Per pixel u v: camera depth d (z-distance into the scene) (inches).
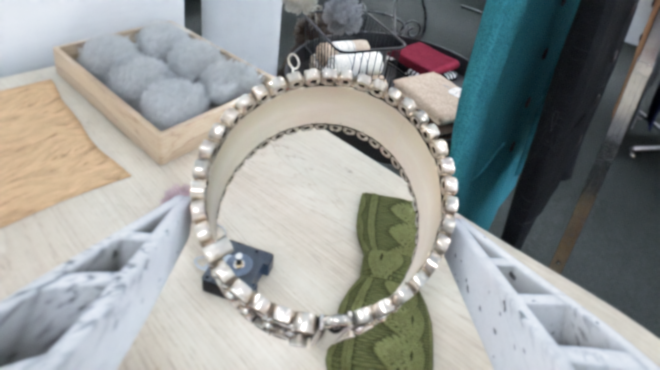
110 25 34.19
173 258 3.75
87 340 2.37
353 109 5.63
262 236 20.03
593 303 19.32
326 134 27.81
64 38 31.67
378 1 169.05
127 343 2.94
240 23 44.77
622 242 71.48
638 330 18.56
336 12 19.33
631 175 89.52
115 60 28.09
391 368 15.06
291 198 22.46
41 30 30.27
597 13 19.04
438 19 160.66
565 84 20.52
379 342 15.82
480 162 27.63
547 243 69.13
